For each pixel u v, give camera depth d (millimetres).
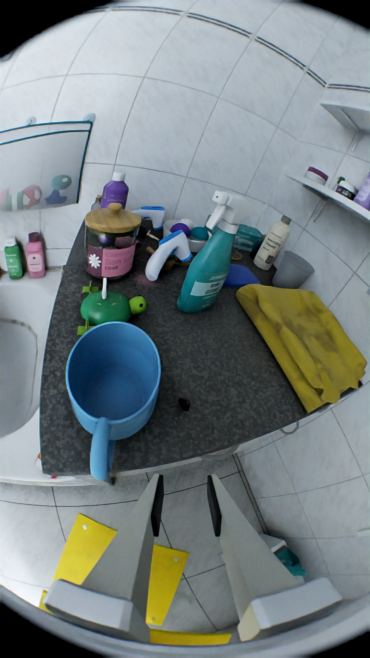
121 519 613
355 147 375
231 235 326
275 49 209
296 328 477
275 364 403
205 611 321
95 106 313
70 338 284
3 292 567
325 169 507
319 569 395
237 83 354
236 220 308
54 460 169
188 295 381
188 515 721
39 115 242
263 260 682
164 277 473
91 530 515
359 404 477
